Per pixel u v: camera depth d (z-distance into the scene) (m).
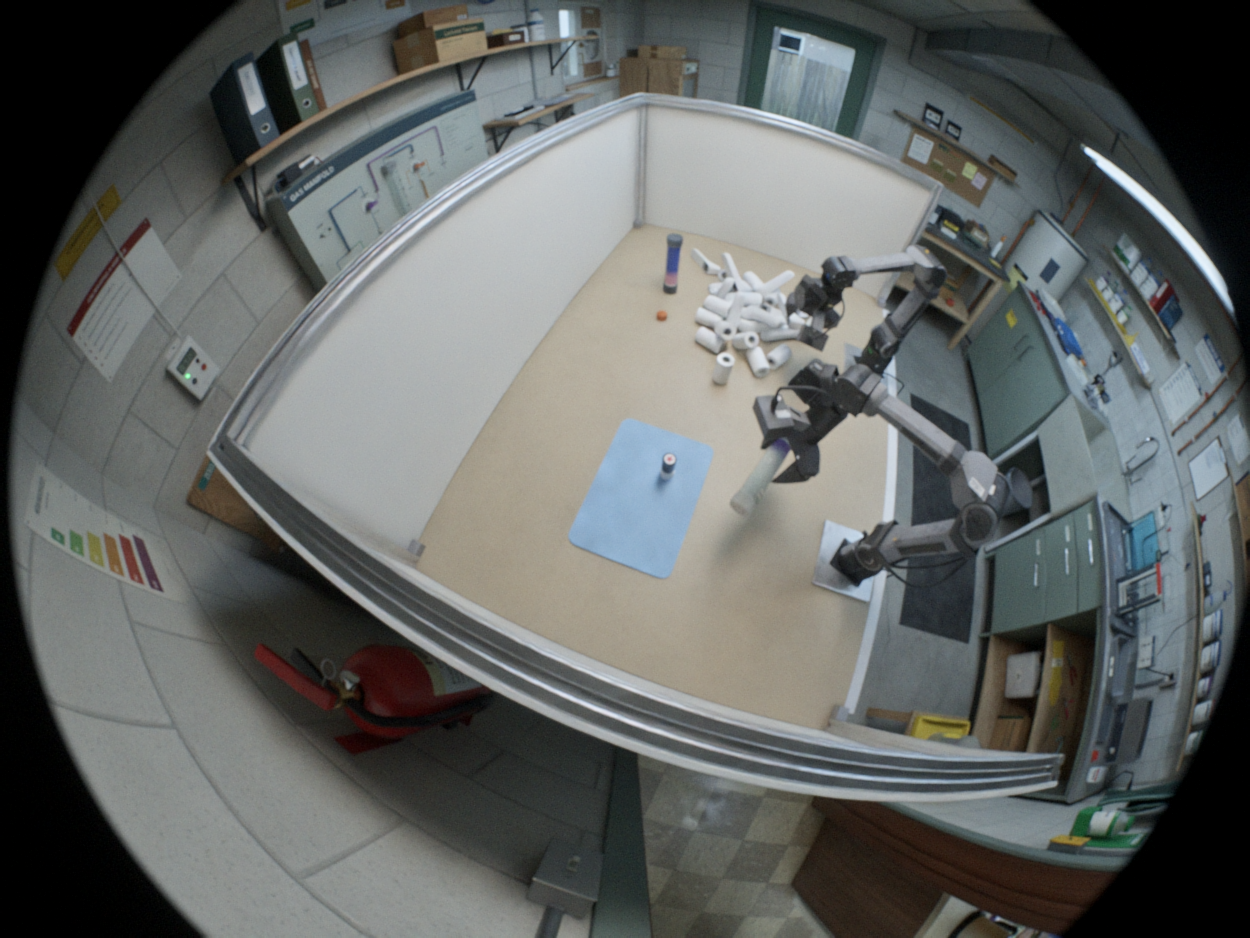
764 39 1.214
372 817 0.245
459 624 0.213
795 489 0.857
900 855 0.559
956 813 0.620
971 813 0.589
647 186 1.166
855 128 1.576
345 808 0.230
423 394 0.665
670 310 1.093
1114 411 0.949
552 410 0.939
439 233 0.518
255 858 0.078
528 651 0.208
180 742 0.110
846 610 0.740
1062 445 1.095
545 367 0.997
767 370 0.966
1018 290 1.478
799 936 0.800
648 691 0.217
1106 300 0.847
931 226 1.604
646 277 1.163
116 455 0.277
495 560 0.785
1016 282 1.475
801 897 0.854
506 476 0.865
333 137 0.526
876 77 1.128
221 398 0.592
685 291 1.134
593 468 0.875
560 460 0.883
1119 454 0.900
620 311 1.089
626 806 0.552
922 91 1.034
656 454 0.887
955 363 2.228
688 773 1.268
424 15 0.347
